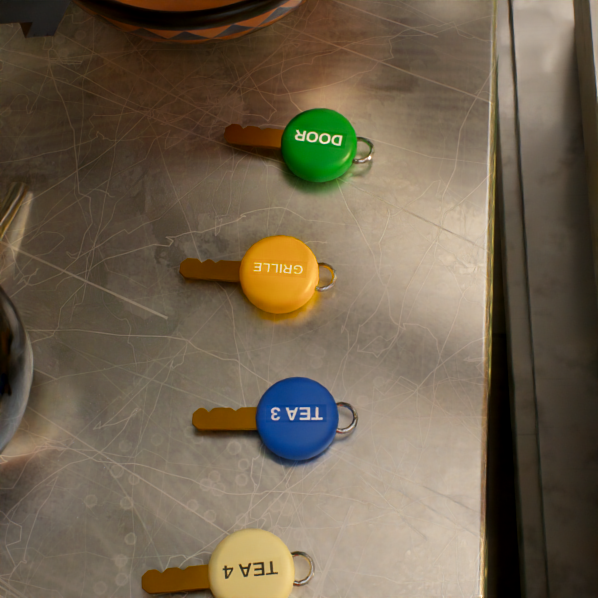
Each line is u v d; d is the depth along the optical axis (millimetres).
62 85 557
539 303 1177
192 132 544
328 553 472
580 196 1215
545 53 1277
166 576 465
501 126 1262
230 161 537
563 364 1153
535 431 1142
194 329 509
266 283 502
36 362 508
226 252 521
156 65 558
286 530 476
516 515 1147
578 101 1254
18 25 570
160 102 550
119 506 484
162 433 494
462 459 482
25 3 416
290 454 477
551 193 1218
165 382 501
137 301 516
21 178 541
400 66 549
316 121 528
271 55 556
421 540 471
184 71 555
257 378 500
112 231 528
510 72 1284
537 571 1096
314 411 480
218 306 512
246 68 554
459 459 482
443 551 469
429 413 489
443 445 484
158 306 514
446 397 491
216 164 537
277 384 486
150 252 523
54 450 494
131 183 536
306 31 559
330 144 523
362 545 472
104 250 525
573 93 1258
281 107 545
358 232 521
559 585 1079
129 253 524
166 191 534
